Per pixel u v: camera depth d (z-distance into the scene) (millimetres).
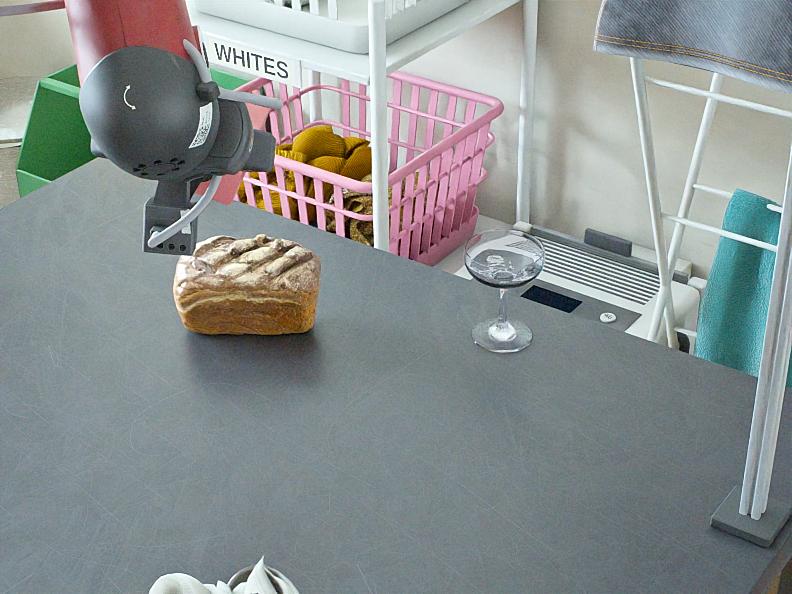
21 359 1678
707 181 2254
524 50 2299
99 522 1434
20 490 1478
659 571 1363
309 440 1541
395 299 1776
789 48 1473
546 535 1408
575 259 2273
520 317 1737
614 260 2284
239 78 2721
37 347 1699
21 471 1504
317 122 2577
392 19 2054
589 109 2325
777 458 1503
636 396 1599
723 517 1408
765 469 1371
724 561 1373
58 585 1359
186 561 1385
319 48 2075
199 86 1019
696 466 1494
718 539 1399
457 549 1393
